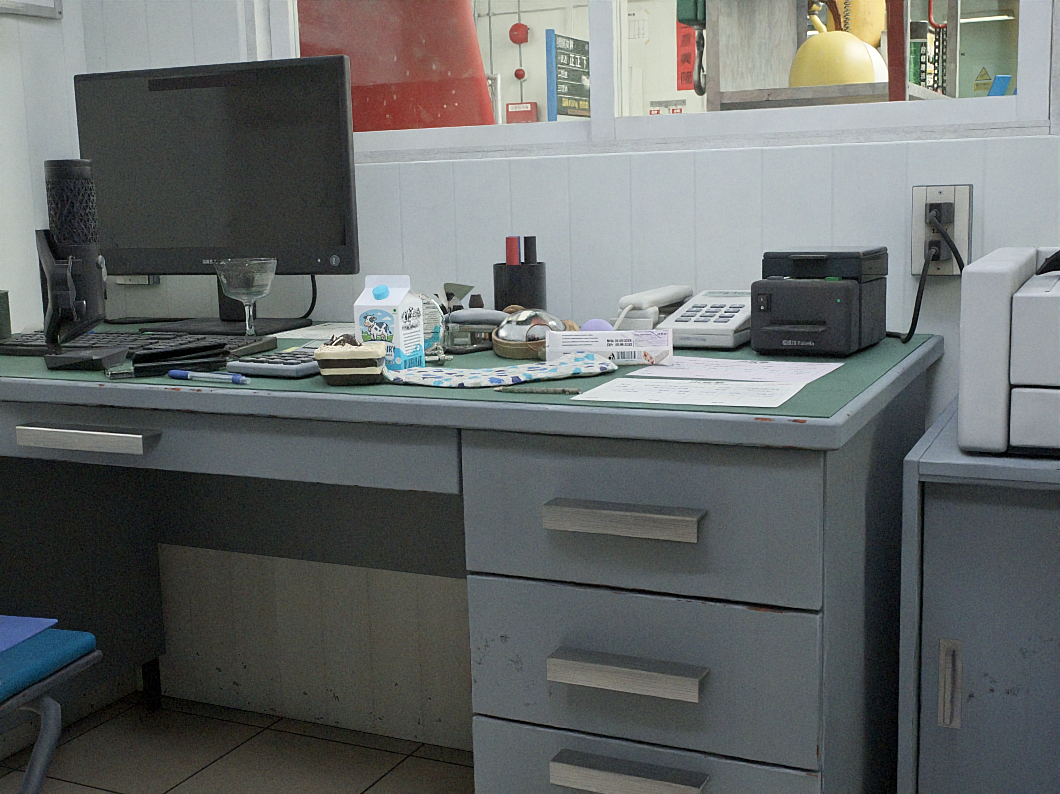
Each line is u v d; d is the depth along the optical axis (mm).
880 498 1459
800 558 1198
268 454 1448
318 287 2177
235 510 2286
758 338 1563
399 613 2210
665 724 1285
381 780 2096
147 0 2237
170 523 2357
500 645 1355
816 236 1801
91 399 1521
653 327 1673
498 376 1404
